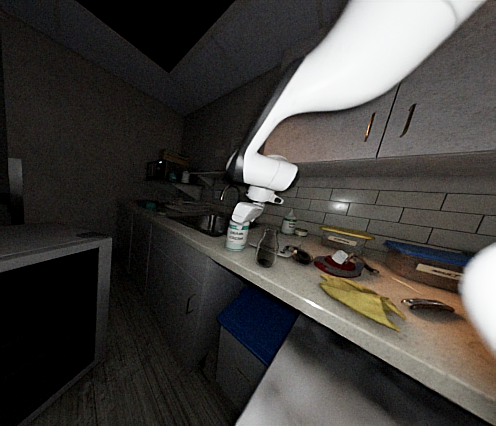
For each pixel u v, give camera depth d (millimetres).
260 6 690
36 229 551
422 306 256
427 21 106
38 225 595
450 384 161
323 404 179
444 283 353
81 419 472
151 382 579
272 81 1007
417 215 574
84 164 1216
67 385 523
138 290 1074
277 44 851
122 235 1350
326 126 509
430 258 356
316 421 164
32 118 976
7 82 882
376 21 112
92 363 591
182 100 1489
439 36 115
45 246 429
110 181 1376
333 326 233
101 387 549
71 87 1072
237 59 972
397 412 179
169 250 690
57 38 961
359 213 691
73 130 1127
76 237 518
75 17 827
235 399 535
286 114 190
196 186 1485
